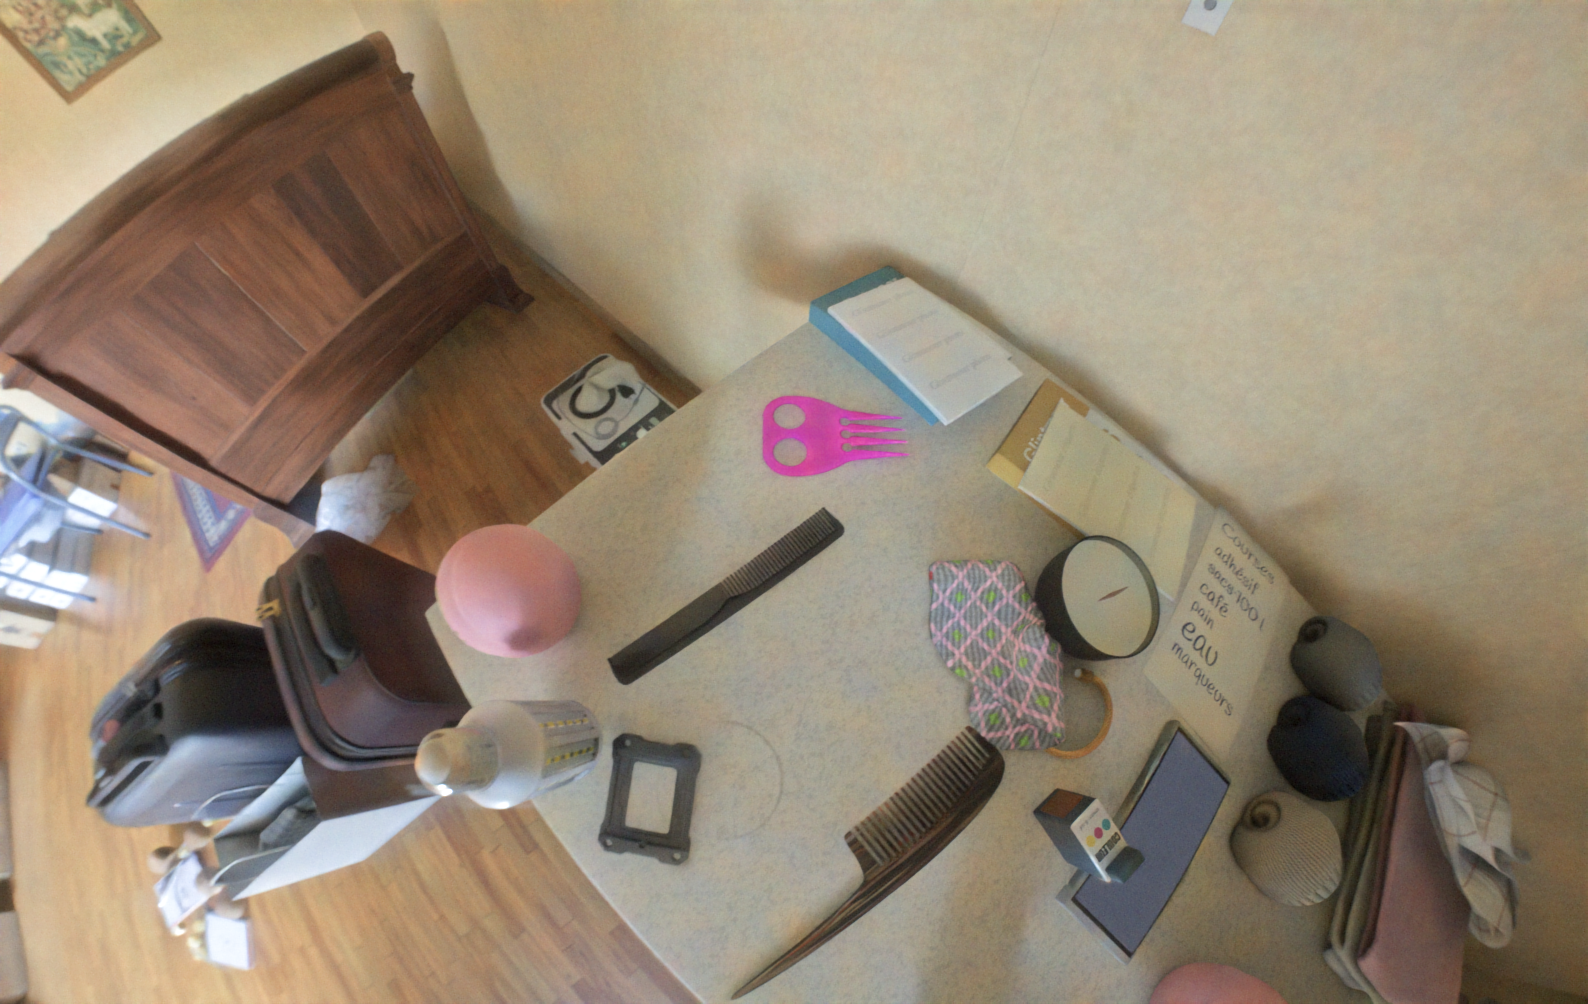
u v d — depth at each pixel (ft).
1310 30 0.296
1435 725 0.417
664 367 4.053
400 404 4.162
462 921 2.064
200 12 2.365
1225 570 0.880
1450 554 0.479
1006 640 0.804
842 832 0.677
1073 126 0.734
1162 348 0.915
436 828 2.357
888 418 1.081
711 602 0.878
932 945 0.570
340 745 1.272
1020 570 0.855
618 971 2.005
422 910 2.060
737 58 1.212
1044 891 0.599
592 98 1.933
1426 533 0.520
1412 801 0.426
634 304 3.652
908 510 0.972
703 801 0.704
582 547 0.931
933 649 0.831
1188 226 0.689
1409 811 0.417
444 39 2.590
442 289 3.840
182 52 2.530
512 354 4.441
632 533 0.947
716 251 2.208
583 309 4.751
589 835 0.666
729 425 1.078
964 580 0.846
